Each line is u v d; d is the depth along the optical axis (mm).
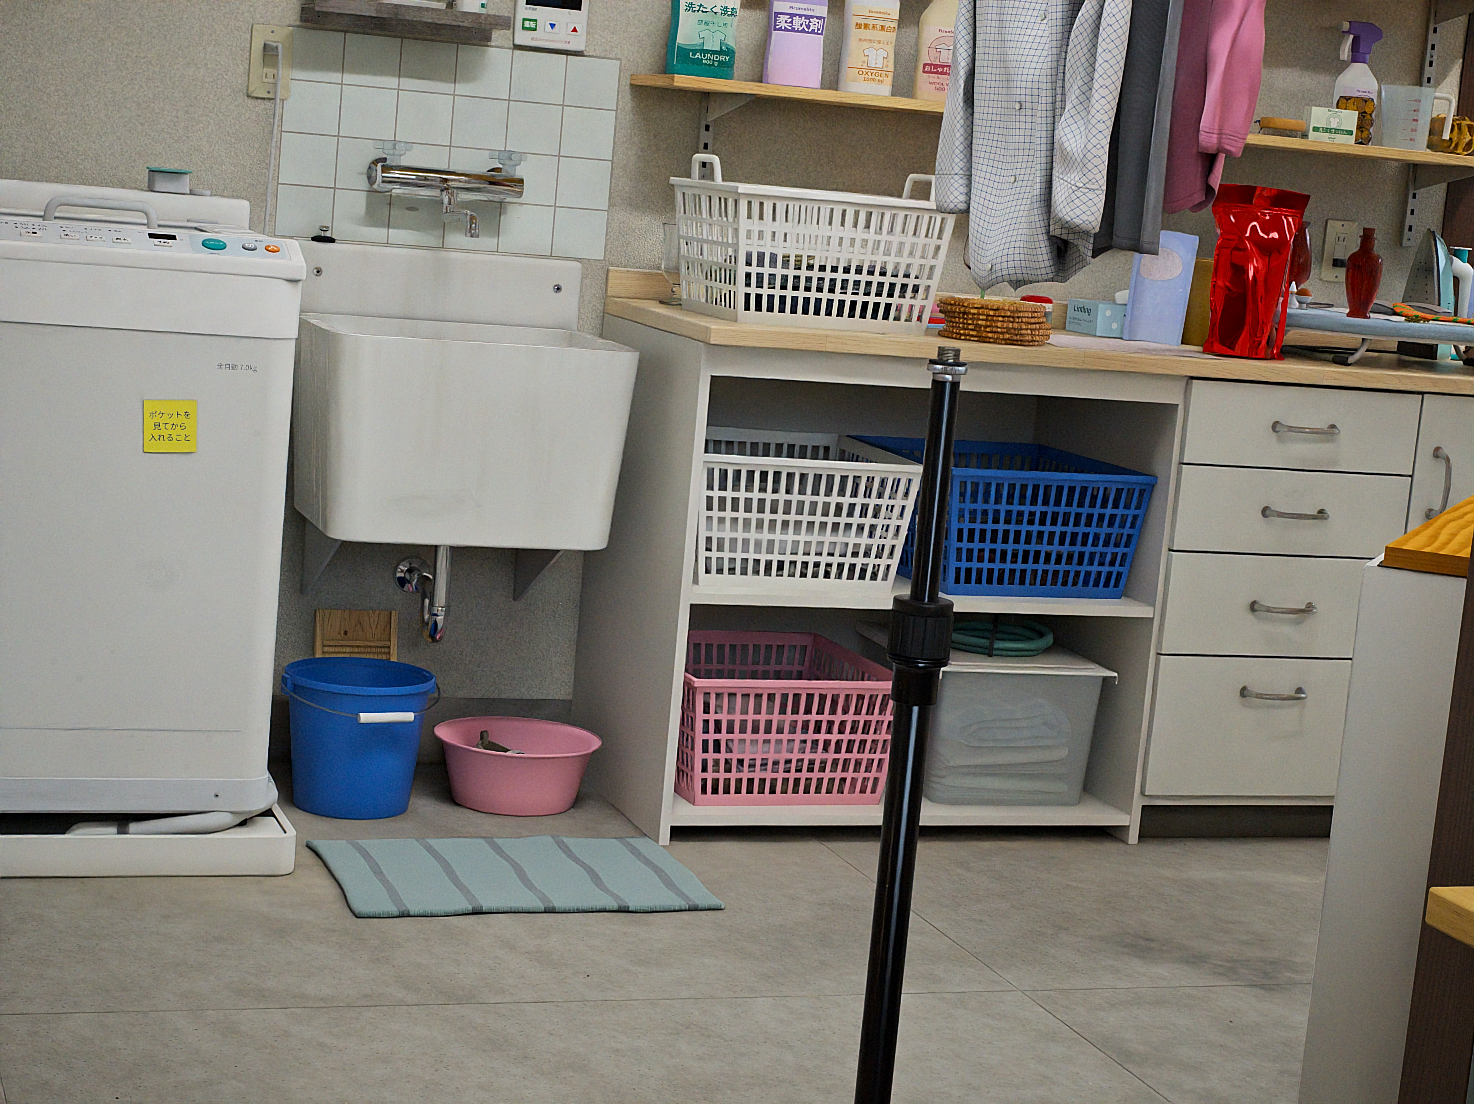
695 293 4518
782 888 4176
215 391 3870
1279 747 4713
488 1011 3463
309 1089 3127
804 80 4597
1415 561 2738
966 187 3750
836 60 4822
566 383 4289
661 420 4427
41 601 3837
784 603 4374
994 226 3631
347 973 3564
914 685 1783
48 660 3855
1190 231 5120
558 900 3960
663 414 4419
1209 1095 3395
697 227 4482
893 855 1803
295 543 4638
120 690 3897
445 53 4581
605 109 4693
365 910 3822
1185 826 4744
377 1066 3224
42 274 3759
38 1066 3120
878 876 1813
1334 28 5151
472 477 4274
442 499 4266
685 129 4749
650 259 4768
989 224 3645
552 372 4277
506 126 4639
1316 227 5211
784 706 4888
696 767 4422
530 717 4833
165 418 3851
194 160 4471
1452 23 5237
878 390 4945
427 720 4768
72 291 3777
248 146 4497
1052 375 4462
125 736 3911
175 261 3816
